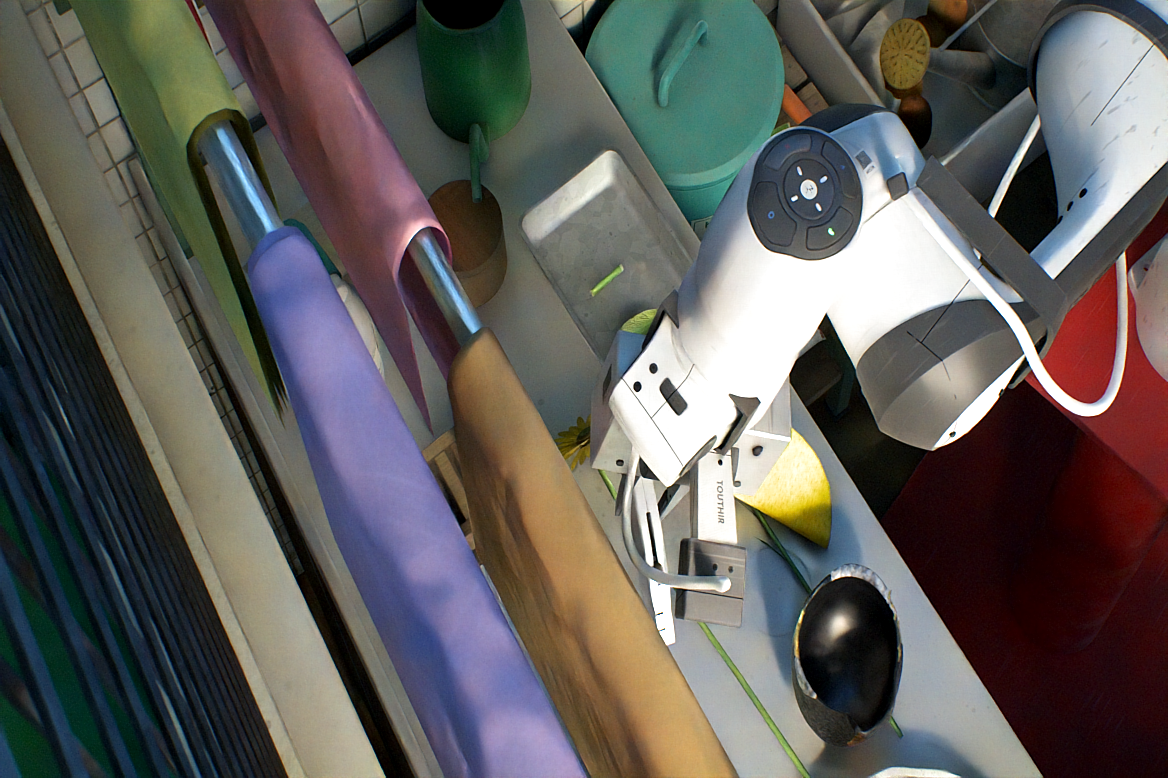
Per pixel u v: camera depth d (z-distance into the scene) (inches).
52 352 25.30
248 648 35.78
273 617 37.12
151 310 40.57
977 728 53.26
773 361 36.23
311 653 36.73
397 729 51.48
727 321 35.44
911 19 74.61
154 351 40.09
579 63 64.92
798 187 33.80
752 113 70.78
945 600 90.44
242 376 56.91
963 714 53.46
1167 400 66.10
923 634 54.62
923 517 92.52
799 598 55.28
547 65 64.94
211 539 37.97
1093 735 87.14
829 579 51.86
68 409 22.59
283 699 36.32
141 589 21.51
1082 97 39.07
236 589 37.44
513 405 33.20
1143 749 86.77
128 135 61.06
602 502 57.00
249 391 56.65
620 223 61.66
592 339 59.59
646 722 30.79
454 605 24.39
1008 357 35.57
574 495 32.33
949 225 36.23
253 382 59.47
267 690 35.37
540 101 64.23
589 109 63.99
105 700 12.61
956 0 85.30
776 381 37.41
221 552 37.83
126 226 41.65
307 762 35.71
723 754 30.21
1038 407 95.12
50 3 54.86
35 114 43.11
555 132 63.59
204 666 25.14
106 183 42.23
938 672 54.06
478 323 34.31
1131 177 38.07
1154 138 38.42
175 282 68.42
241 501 38.34
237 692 31.19
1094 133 38.61
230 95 28.79
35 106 43.21
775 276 33.78
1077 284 36.99
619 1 73.64
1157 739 86.97
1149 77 38.60
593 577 31.68
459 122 62.42
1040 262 36.93
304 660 36.67
